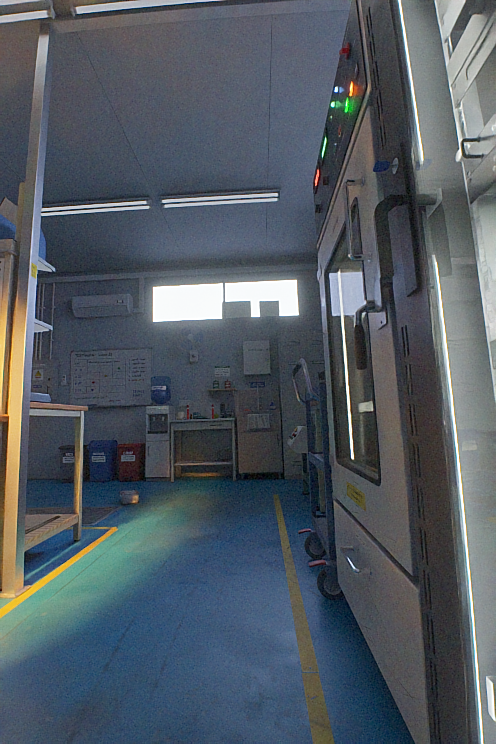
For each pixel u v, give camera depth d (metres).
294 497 3.225
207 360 4.914
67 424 4.875
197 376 4.889
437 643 0.472
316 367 4.382
